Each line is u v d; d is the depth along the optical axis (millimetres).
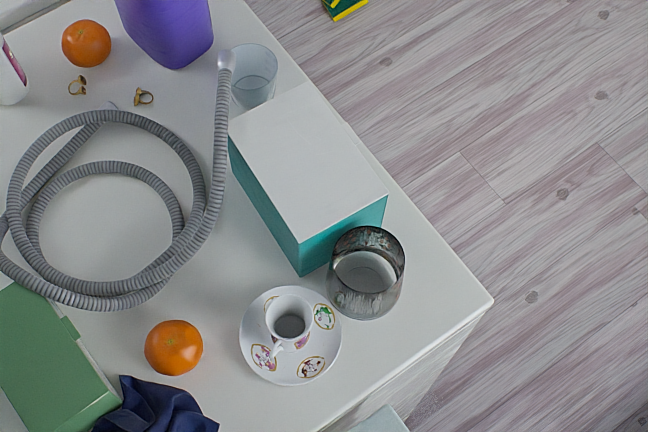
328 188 844
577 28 2199
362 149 996
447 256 938
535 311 1863
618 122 2076
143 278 878
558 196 1986
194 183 956
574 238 1940
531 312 1861
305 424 856
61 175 959
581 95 2109
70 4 1083
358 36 2180
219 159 852
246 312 893
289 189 843
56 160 967
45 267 893
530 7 2227
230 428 854
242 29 1069
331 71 2132
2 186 969
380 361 885
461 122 2071
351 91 2107
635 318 1858
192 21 976
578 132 2063
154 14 932
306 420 858
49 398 790
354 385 874
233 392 870
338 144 866
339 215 831
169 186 972
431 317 907
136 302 874
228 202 964
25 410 785
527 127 2067
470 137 2053
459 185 1996
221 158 853
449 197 1982
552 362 1813
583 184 2001
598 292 1883
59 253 934
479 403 1773
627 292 1884
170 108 1017
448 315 908
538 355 1819
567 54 2163
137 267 928
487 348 1825
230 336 895
